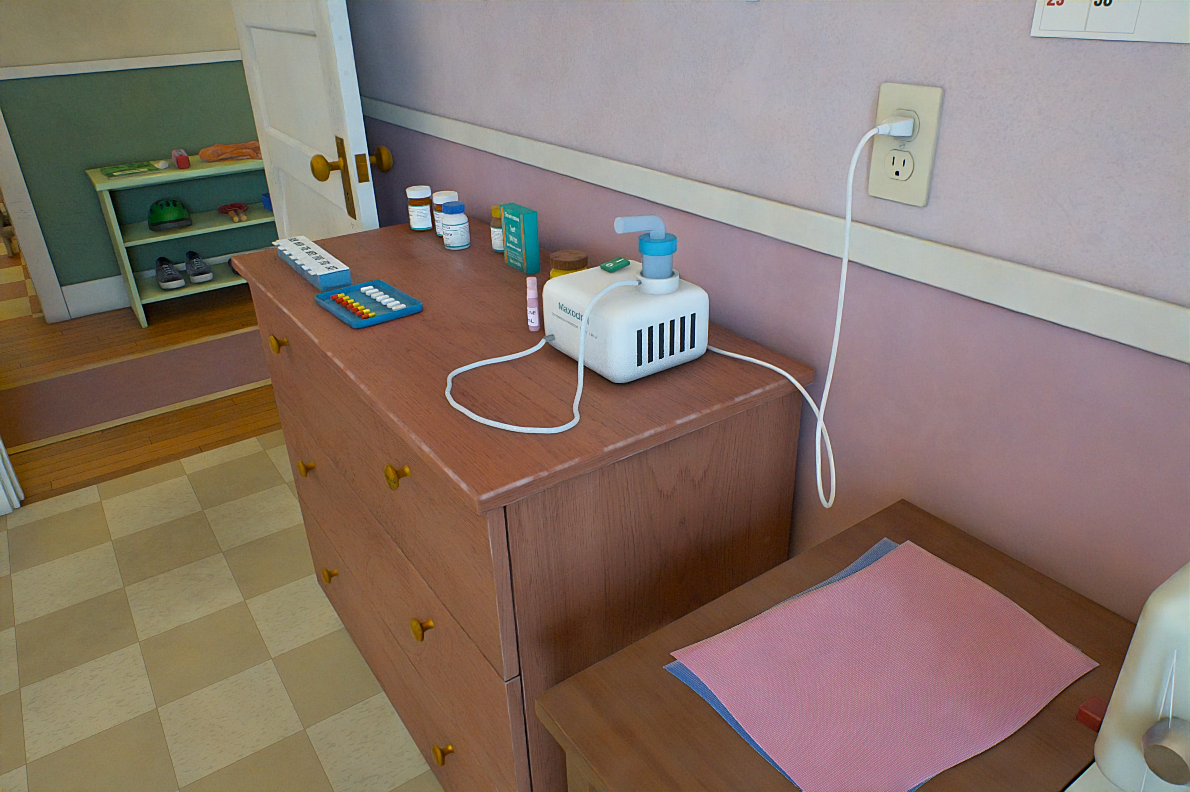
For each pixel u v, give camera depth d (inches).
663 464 36.47
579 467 32.62
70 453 101.75
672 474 37.06
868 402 37.92
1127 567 29.92
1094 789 23.23
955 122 30.63
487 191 63.58
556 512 33.78
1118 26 25.28
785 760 24.34
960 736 24.89
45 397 115.60
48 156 133.76
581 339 36.82
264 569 80.44
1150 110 25.27
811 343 39.85
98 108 135.30
